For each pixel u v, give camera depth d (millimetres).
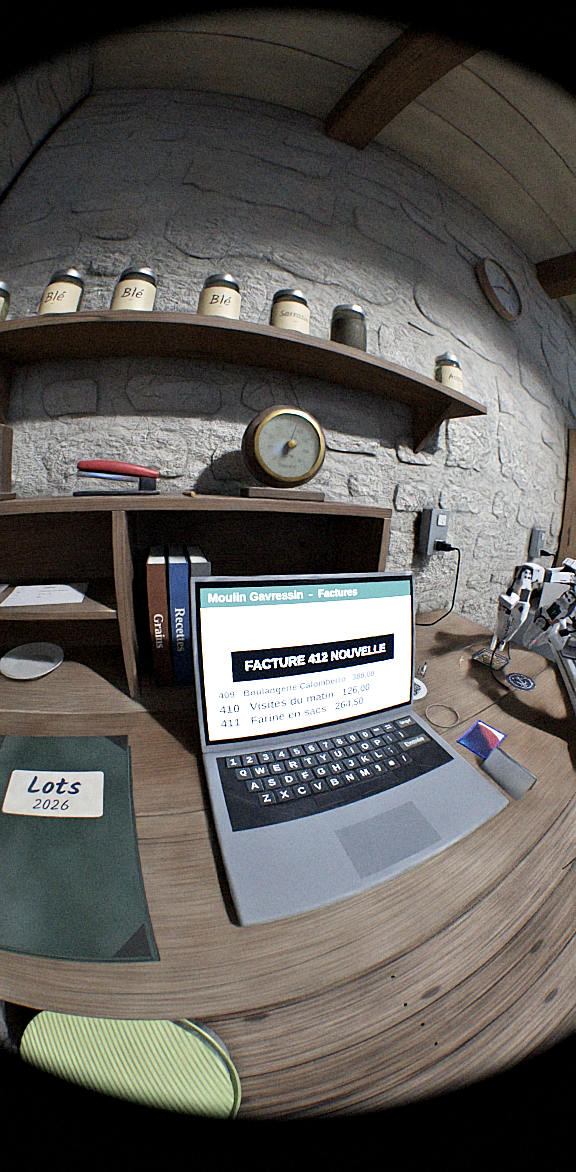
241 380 589
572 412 1132
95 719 380
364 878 179
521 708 421
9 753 245
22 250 301
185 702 458
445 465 830
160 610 456
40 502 337
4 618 350
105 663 530
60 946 68
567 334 1028
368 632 418
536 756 304
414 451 764
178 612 467
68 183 255
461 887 155
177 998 61
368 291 609
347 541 644
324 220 510
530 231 610
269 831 237
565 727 343
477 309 754
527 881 430
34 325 294
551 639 391
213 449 606
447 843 202
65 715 371
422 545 823
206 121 261
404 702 431
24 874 117
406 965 292
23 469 474
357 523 607
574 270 625
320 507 480
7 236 263
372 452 723
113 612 412
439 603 959
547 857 483
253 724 360
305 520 686
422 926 125
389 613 431
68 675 469
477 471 896
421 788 282
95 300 424
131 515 470
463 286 709
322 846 219
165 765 326
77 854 161
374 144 415
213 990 74
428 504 836
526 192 377
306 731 381
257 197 437
